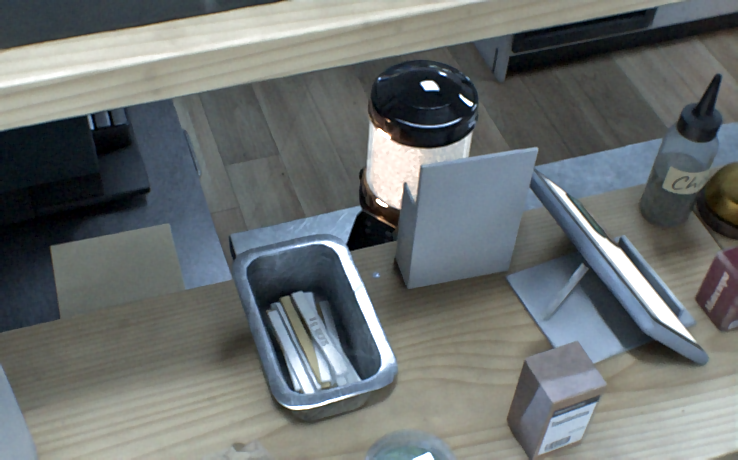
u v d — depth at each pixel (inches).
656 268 39.07
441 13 15.28
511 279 38.25
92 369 35.33
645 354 36.41
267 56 14.84
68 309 46.90
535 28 16.16
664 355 36.41
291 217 106.37
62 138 52.63
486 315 37.35
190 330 36.53
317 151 112.98
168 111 63.46
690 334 36.00
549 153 113.81
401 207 36.65
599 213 40.88
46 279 54.47
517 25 15.98
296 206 107.42
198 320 36.83
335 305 36.86
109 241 49.67
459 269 37.87
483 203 35.19
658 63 124.81
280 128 115.26
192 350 35.97
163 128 62.43
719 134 64.67
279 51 14.84
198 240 56.58
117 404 34.44
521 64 122.56
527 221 40.48
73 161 54.05
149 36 14.50
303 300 35.75
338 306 36.51
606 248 35.42
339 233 58.25
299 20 14.84
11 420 28.93
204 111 116.74
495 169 33.95
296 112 117.10
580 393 30.76
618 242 39.28
